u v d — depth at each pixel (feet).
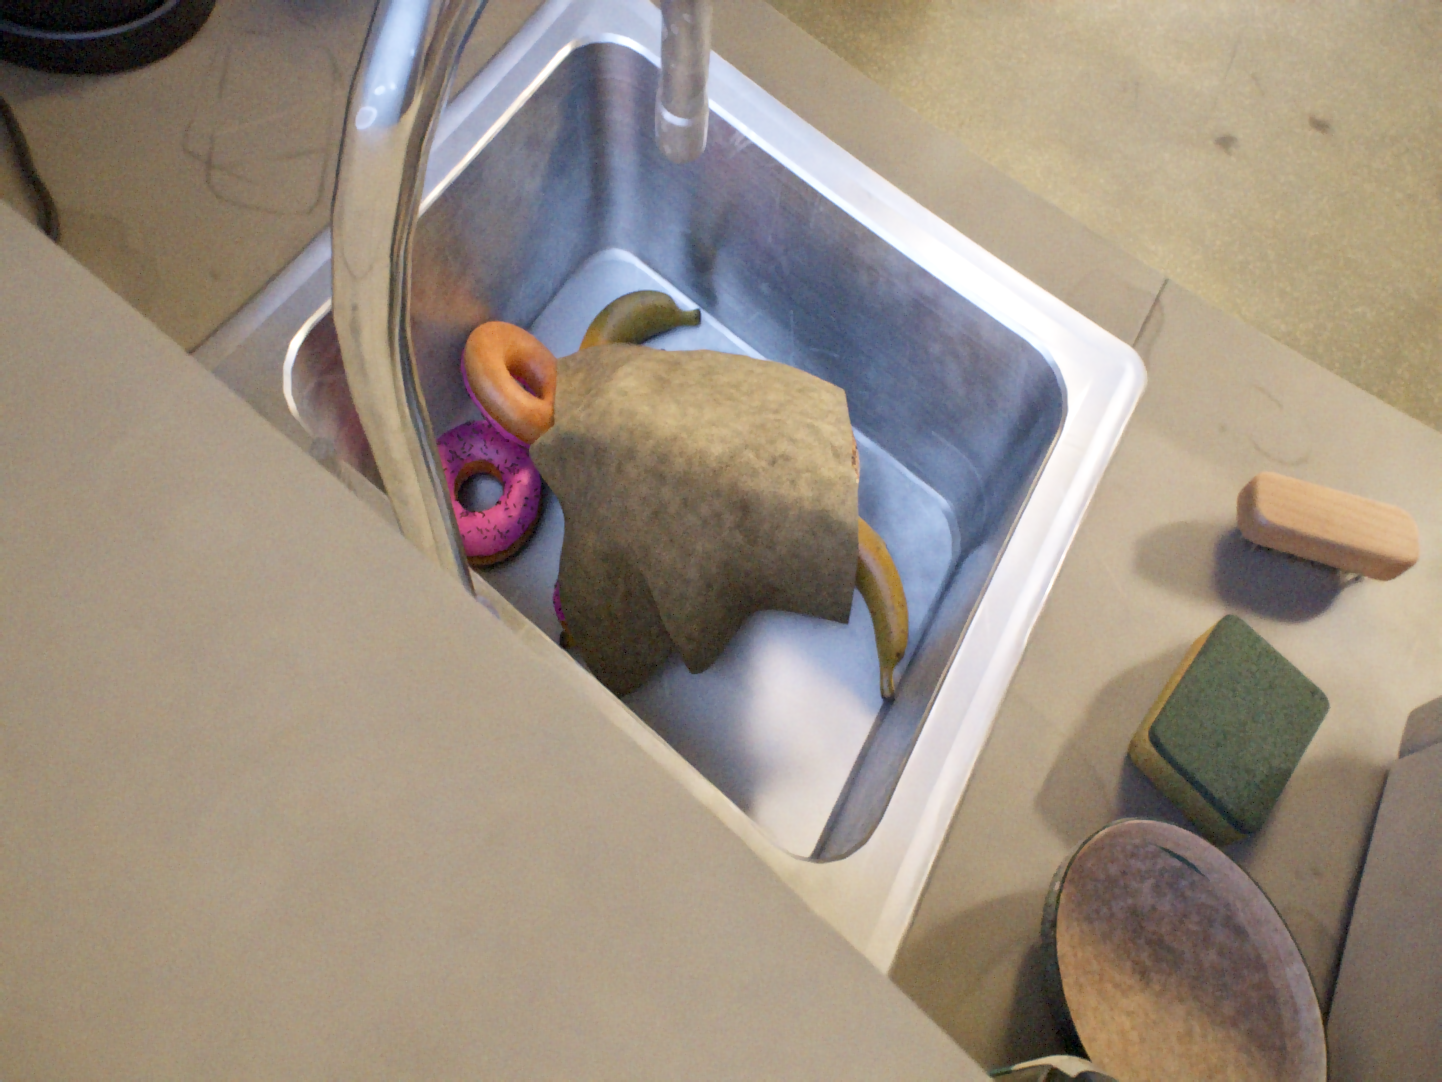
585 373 2.563
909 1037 0.432
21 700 0.449
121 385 0.512
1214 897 1.743
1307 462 2.212
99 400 0.507
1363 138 7.101
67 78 2.225
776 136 2.426
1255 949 1.713
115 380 0.512
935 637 2.319
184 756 0.445
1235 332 2.337
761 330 2.807
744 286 2.744
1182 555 2.089
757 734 2.418
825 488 2.028
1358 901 1.782
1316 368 2.315
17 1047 0.402
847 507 2.034
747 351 2.874
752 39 2.554
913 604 2.610
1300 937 1.808
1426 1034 1.507
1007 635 1.959
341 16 2.403
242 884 0.428
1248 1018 1.696
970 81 7.026
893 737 2.125
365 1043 0.409
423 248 2.268
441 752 0.456
